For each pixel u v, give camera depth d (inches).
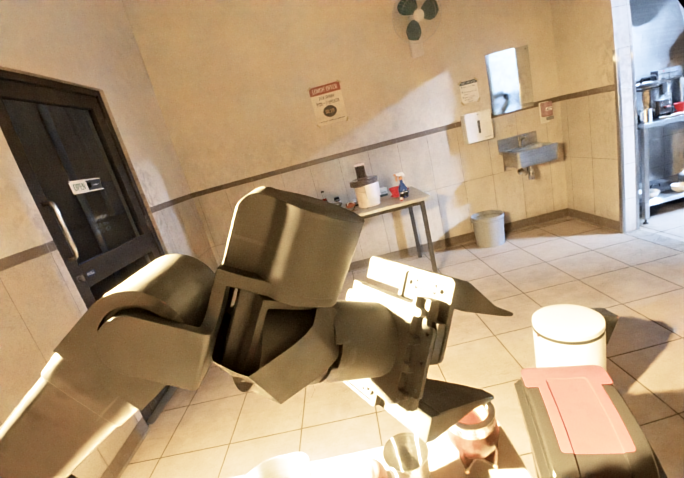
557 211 142.68
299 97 129.24
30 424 7.90
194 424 79.51
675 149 136.13
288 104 129.87
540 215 143.06
